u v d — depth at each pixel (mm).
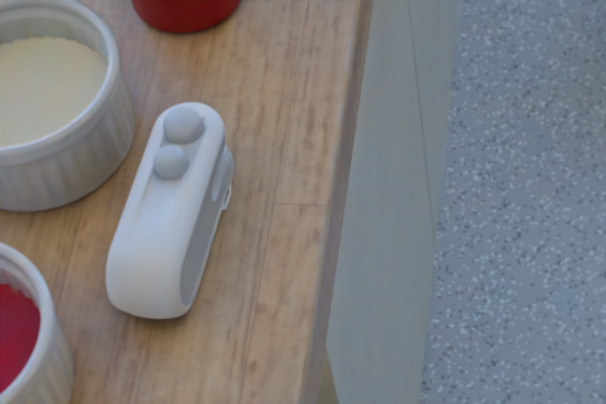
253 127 715
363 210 1073
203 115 675
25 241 695
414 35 1333
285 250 675
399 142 1257
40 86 714
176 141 666
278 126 714
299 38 742
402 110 1269
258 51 741
